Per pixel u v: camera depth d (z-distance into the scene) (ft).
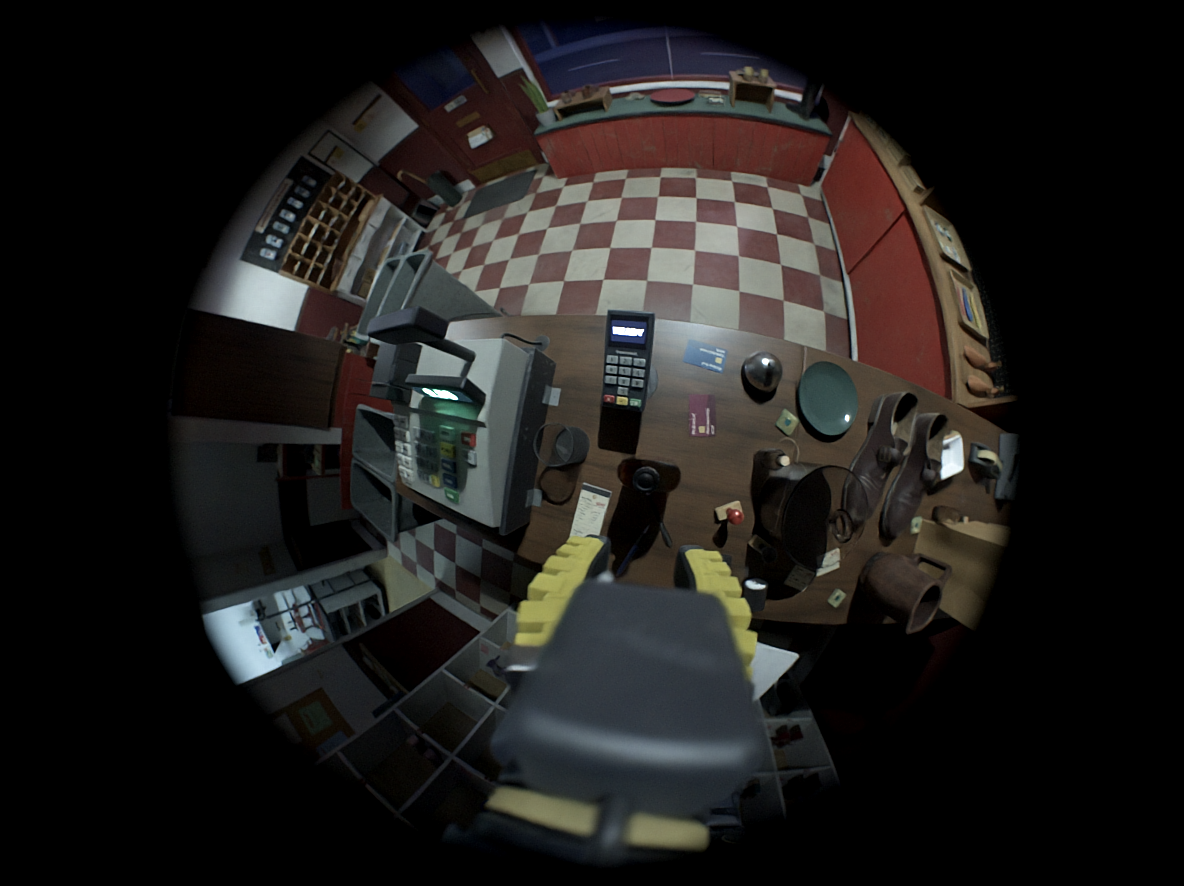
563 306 5.108
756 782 1.185
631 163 4.401
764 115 1.892
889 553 0.949
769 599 1.323
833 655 2.524
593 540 0.383
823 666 2.605
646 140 3.557
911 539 0.934
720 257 4.076
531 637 0.175
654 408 1.603
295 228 2.876
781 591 1.299
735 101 2.028
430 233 7.052
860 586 1.062
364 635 3.535
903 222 1.143
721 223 4.014
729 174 3.823
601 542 0.383
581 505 1.705
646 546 1.604
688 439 1.536
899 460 0.843
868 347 2.664
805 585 1.241
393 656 3.422
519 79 2.288
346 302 5.802
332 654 2.590
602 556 0.350
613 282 4.772
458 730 2.383
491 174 5.903
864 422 1.139
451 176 5.715
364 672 2.654
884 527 1.015
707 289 4.192
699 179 4.083
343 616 5.422
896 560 0.834
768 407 1.377
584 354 1.752
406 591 6.950
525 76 2.214
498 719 2.530
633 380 1.289
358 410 3.074
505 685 3.741
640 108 2.726
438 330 0.819
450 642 4.512
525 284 5.440
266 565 3.289
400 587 7.075
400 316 0.727
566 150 4.164
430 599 5.740
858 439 1.157
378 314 3.028
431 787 0.966
